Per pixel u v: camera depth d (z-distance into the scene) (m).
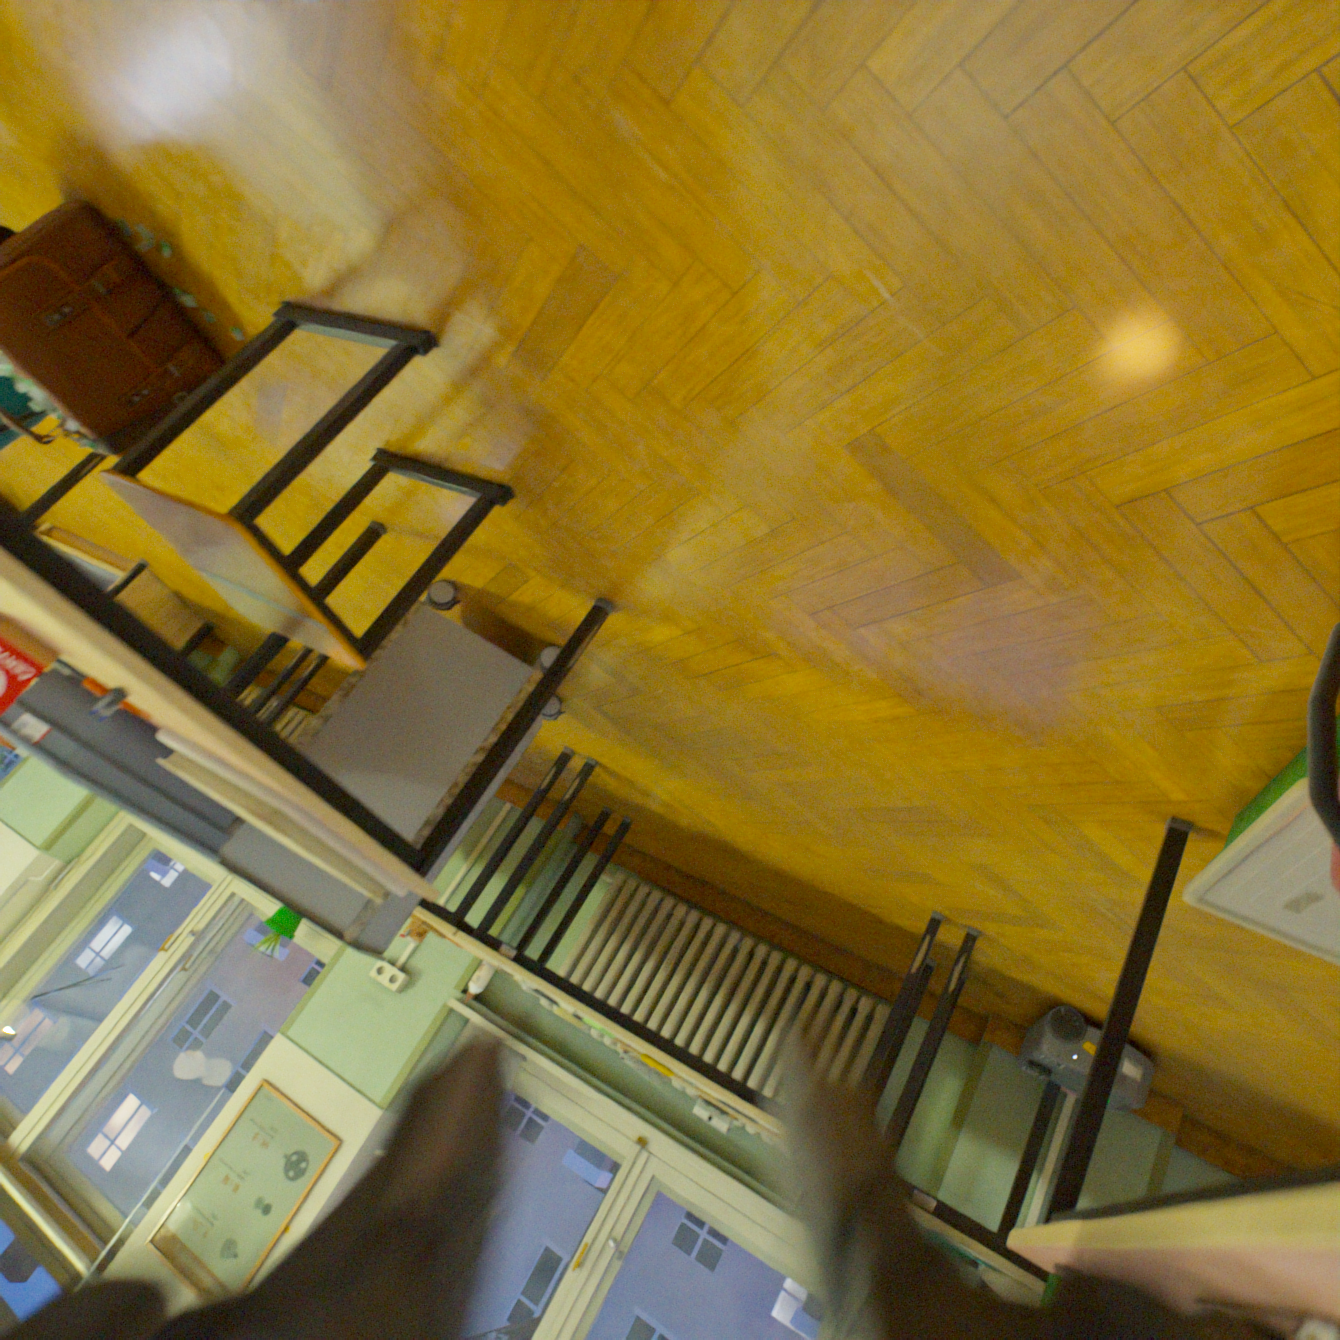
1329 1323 0.442
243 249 1.509
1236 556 0.981
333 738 2.101
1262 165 0.676
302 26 1.046
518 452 1.592
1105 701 1.310
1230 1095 2.454
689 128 0.897
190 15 1.124
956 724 1.583
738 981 3.335
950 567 1.243
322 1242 0.082
